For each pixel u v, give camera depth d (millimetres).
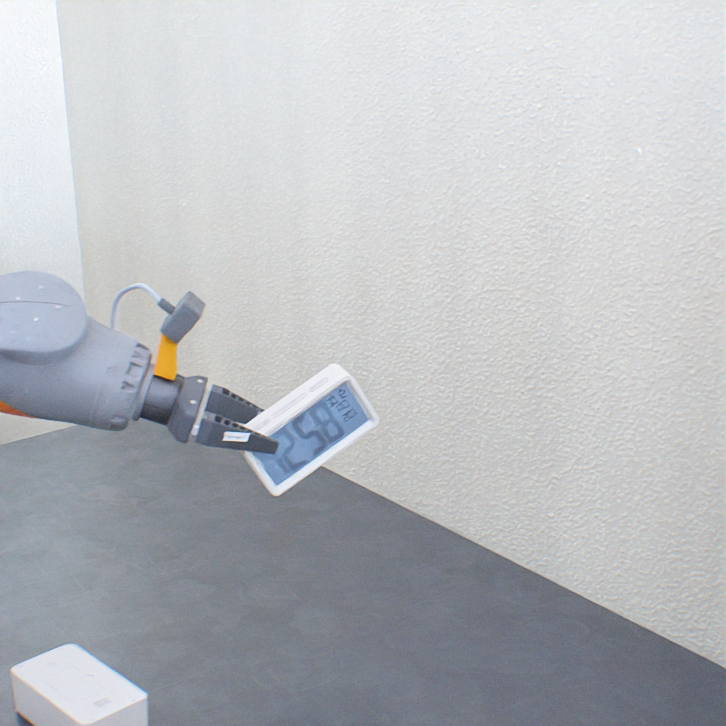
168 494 1857
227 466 1944
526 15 1610
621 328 1598
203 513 1796
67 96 2561
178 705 1367
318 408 1471
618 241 1573
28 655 1467
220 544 1707
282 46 1999
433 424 1913
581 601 1543
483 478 1853
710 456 1535
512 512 1821
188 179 2286
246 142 2127
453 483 1907
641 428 1608
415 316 1893
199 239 2300
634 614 1684
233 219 2204
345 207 1964
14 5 2470
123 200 2478
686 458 1564
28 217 2578
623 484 1650
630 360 1598
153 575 1634
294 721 1334
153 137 2346
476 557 1653
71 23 2487
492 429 1817
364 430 1486
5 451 2023
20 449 2028
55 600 1582
